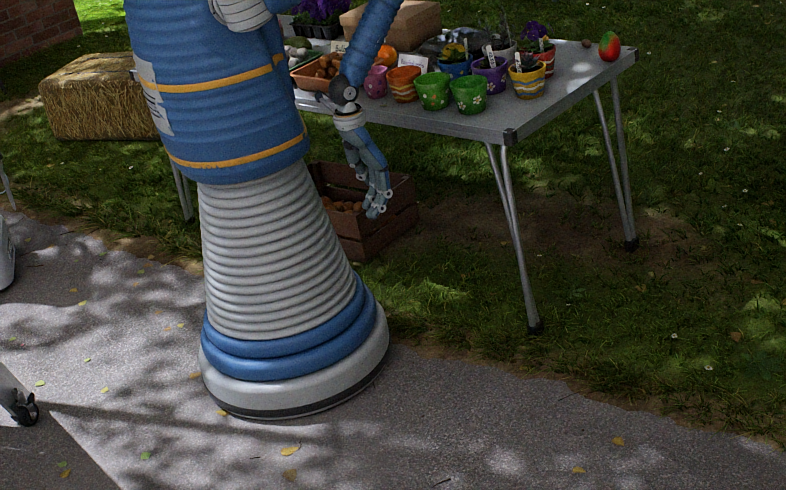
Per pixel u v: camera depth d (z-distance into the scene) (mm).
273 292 3005
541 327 3244
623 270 3494
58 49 7408
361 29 2709
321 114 5293
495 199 4120
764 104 4452
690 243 3568
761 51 4989
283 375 3043
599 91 4905
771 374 2882
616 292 3386
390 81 3193
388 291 3650
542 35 3125
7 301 4105
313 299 3046
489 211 4040
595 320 3269
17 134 5902
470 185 4270
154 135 5349
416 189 4328
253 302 3006
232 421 3146
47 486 3024
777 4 5538
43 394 3463
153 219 4537
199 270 4041
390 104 3236
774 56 4905
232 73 2672
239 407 3115
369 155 2825
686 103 4606
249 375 3064
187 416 3209
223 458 2997
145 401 3321
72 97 5429
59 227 4647
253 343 3046
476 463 2786
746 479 2551
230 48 2664
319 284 3056
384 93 3300
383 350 3216
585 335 3208
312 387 3047
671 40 5336
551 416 2900
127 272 4138
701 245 3543
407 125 3145
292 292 3005
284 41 3889
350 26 3774
